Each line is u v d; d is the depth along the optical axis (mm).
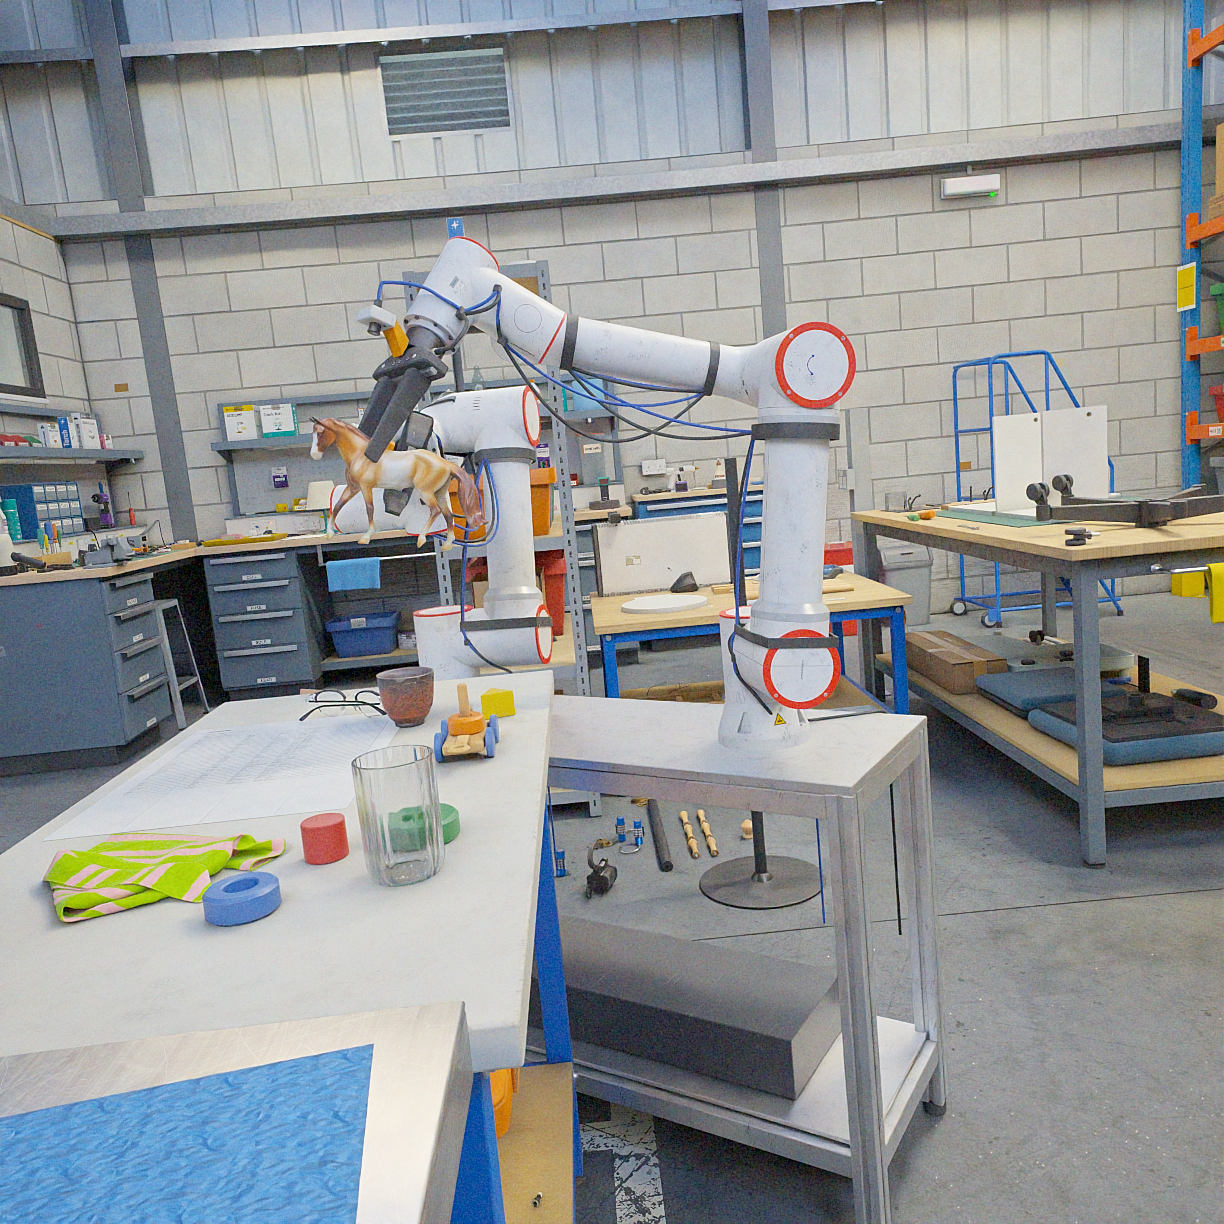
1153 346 6422
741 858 2939
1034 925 2421
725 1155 1733
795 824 3183
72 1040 636
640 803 3504
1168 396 6469
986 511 3680
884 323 6329
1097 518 2857
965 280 6315
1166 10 6363
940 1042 1768
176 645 6408
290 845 939
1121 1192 1585
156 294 6119
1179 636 5332
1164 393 6465
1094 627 2606
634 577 4196
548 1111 1536
